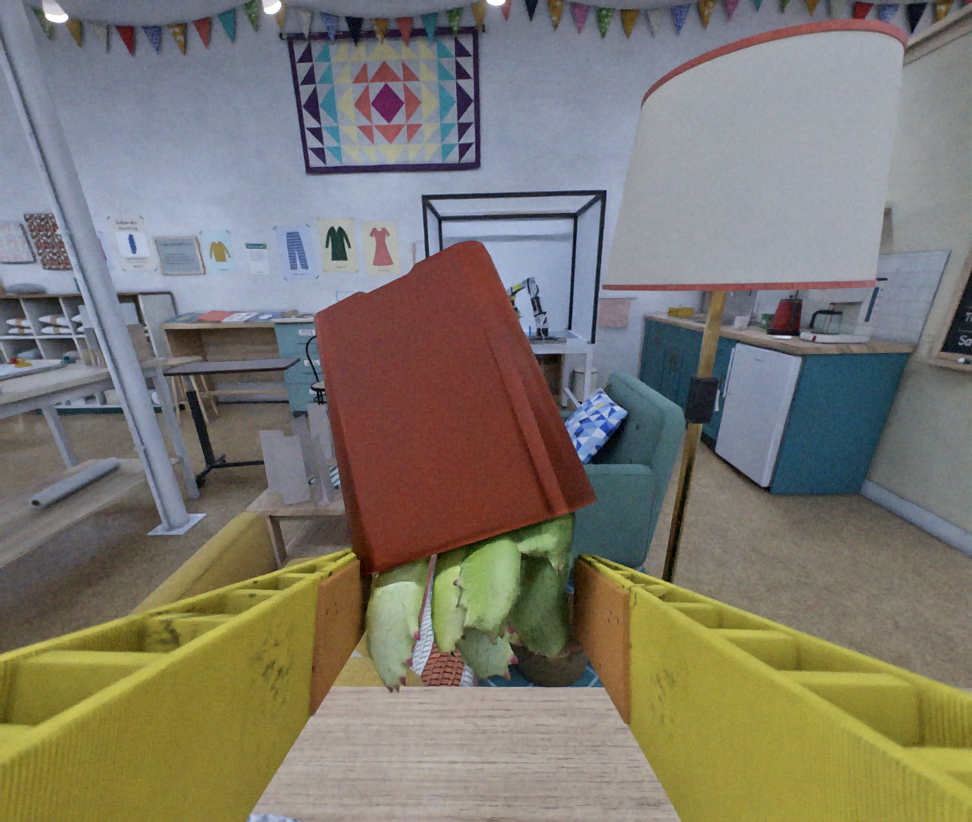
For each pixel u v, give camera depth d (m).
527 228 3.659
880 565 1.829
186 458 2.468
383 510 0.083
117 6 3.446
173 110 3.701
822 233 0.433
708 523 2.171
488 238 3.693
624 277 0.560
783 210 0.431
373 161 3.790
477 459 0.080
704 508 2.313
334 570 0.072
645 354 4.298
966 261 1.865
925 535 2.031
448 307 0.087
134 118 3.728
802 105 0.409
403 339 0.089
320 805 0.283
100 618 1.631
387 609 0.081
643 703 0.058
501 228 3.662
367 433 0.088
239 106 3.681
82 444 3.493
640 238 0.529
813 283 0.442
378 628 0.082
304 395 3.982
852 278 0.452
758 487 2.530
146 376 2.195
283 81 3.609
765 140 0.424
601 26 3.409
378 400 0.088
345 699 0.355
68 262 4.151
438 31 3.442
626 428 1.648
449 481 0.080
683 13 3.365
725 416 2.815
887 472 2.274
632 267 0.544
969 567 1.805
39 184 3.934
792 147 0.418
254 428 3.794
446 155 3.757
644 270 0.525
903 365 2.156
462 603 0.072
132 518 2.341
